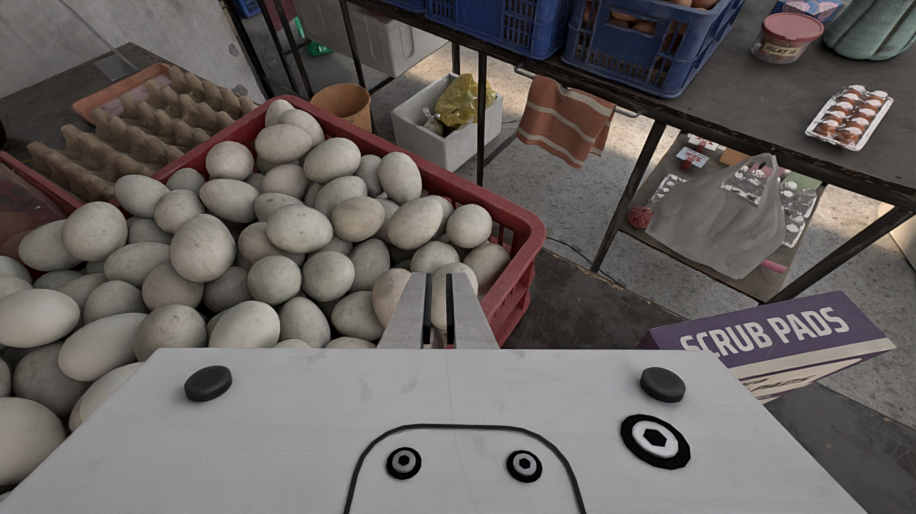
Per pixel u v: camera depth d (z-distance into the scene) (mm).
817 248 1598
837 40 986
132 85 853
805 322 296
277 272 335
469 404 59
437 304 350
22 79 911
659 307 513
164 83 854
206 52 1177
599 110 984
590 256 1627
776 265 1166
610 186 1837
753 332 293
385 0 1267
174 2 1065
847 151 816
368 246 403
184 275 337
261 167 506
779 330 293
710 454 52
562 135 1123
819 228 1651
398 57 1746
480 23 1097
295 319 332
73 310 327
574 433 55
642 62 919
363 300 363
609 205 1774
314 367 66
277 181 447
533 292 534
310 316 337
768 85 950
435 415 57
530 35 1021
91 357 308
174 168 484
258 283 334
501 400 60
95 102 820
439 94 2066
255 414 57
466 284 139
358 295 368
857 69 962
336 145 441
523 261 385
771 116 888
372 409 58
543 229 406
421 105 2007
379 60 1797
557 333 500
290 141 462
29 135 776
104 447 52
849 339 288
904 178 769
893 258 1558
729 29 1069
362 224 386
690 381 64
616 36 918
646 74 939
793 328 293
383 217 396
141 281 374
